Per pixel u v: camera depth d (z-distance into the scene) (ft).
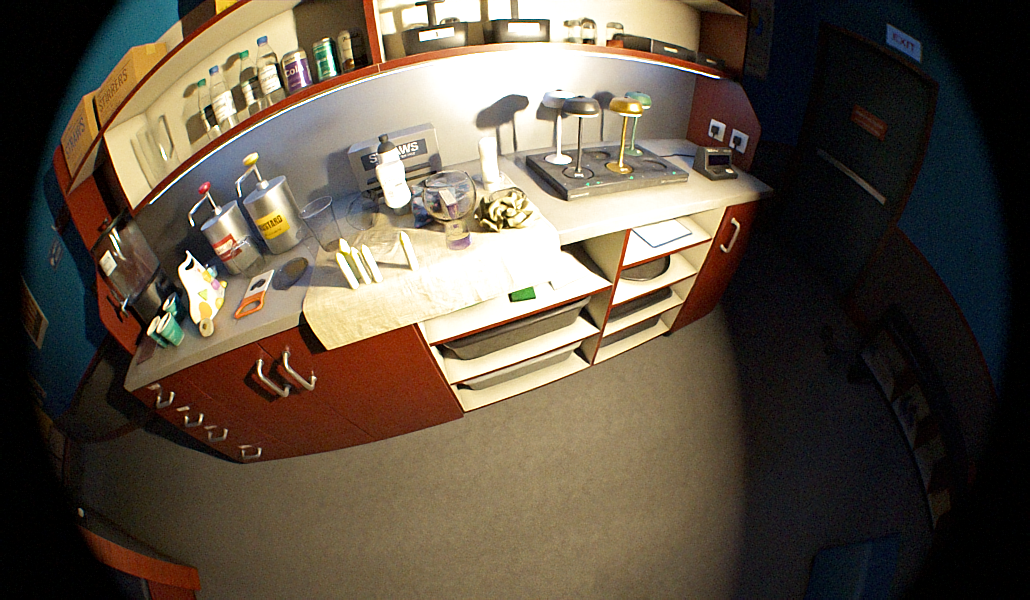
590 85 2.922
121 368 1.962
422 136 2.448
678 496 2.972
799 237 6.024
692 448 3.416
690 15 2.318
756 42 2.688
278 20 1.212
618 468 3.396
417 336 2.305
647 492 3.098
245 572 1.675
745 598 1.538
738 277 5.738
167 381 1.366
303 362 2.007
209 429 2.048
